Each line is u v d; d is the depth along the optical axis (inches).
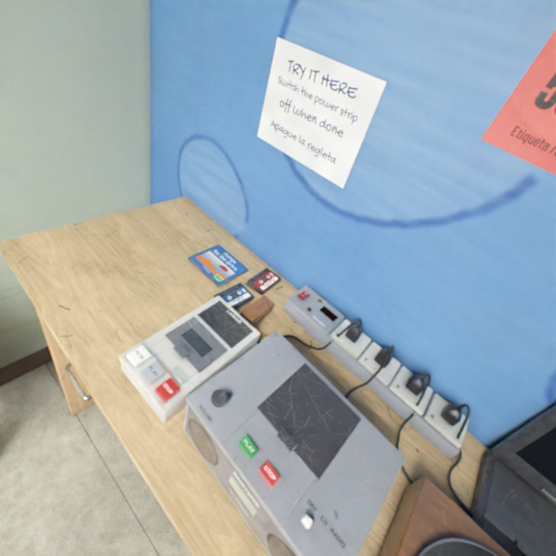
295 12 26.67
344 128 27.15
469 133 21.55
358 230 29.74
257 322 32.33
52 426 50.27
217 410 19.76
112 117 42.19
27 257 30.73
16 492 43.44
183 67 37.96
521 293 22.71
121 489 46.69
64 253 32.36
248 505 18.34
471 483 25.62
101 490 45.99
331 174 29.48
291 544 16.01
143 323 28.66
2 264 42.13
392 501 23.03
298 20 26.73
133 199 51.91
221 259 37.61
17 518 41.60
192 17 34.37
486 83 20.08
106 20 35.79
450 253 25.00
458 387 28.42
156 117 45.13
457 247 24.50
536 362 23.58
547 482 24.58
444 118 22.21
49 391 53.92
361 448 20.40
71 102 37.69
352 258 31.24
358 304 32.67
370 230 28.92
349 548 16.29
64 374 45.00
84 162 42.72
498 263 23.03
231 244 41.04
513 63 18.95
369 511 17.80
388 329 31.27
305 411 21.10
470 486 25.41
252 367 22.72
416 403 27.46
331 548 16.09
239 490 18.57
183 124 41.63
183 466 21.19
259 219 38.17
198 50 35.42
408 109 23.51
